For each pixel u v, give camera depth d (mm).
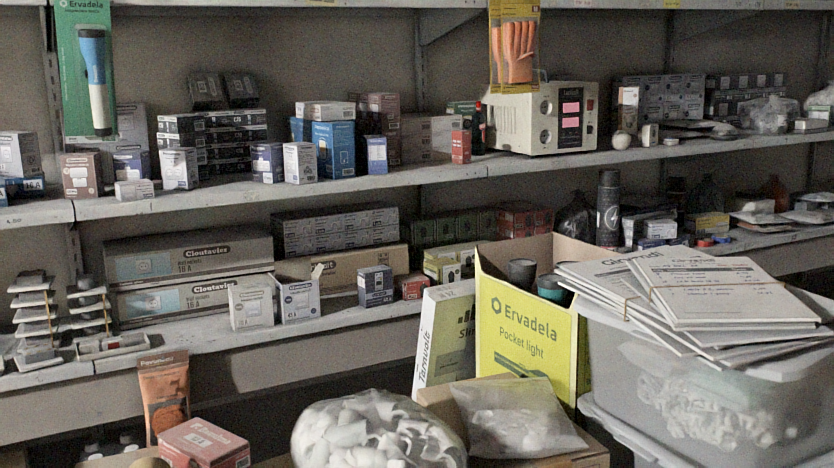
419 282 1988
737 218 2680
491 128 2233
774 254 2604
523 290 1201
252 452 2258
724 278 916
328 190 1799
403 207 2329
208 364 1767
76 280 1741
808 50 3014
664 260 989
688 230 2636
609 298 955
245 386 1819
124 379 1686
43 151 1851
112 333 1774
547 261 1381
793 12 2904
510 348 1246
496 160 2084
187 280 1864
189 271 1862
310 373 1891
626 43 2596
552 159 2081
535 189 2541
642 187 2756
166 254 1830
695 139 2450
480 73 2360
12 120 1808
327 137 1818
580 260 1315
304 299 1842
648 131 2266
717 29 2773
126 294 1804
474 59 2341
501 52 1821
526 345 1203
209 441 937
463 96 2349
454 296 1305
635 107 2438
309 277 1892
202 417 2166
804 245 2668
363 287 1924
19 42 1784
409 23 2221
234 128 1937
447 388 1149
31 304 1667
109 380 1672
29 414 1610
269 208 2137
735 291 873
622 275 1001
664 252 1088
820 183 3206
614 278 991
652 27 2634
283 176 1813
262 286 1801
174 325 1842
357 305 1958
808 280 3295
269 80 2067
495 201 2478
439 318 1301
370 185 1846
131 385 1696
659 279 921
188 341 1736
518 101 2095
